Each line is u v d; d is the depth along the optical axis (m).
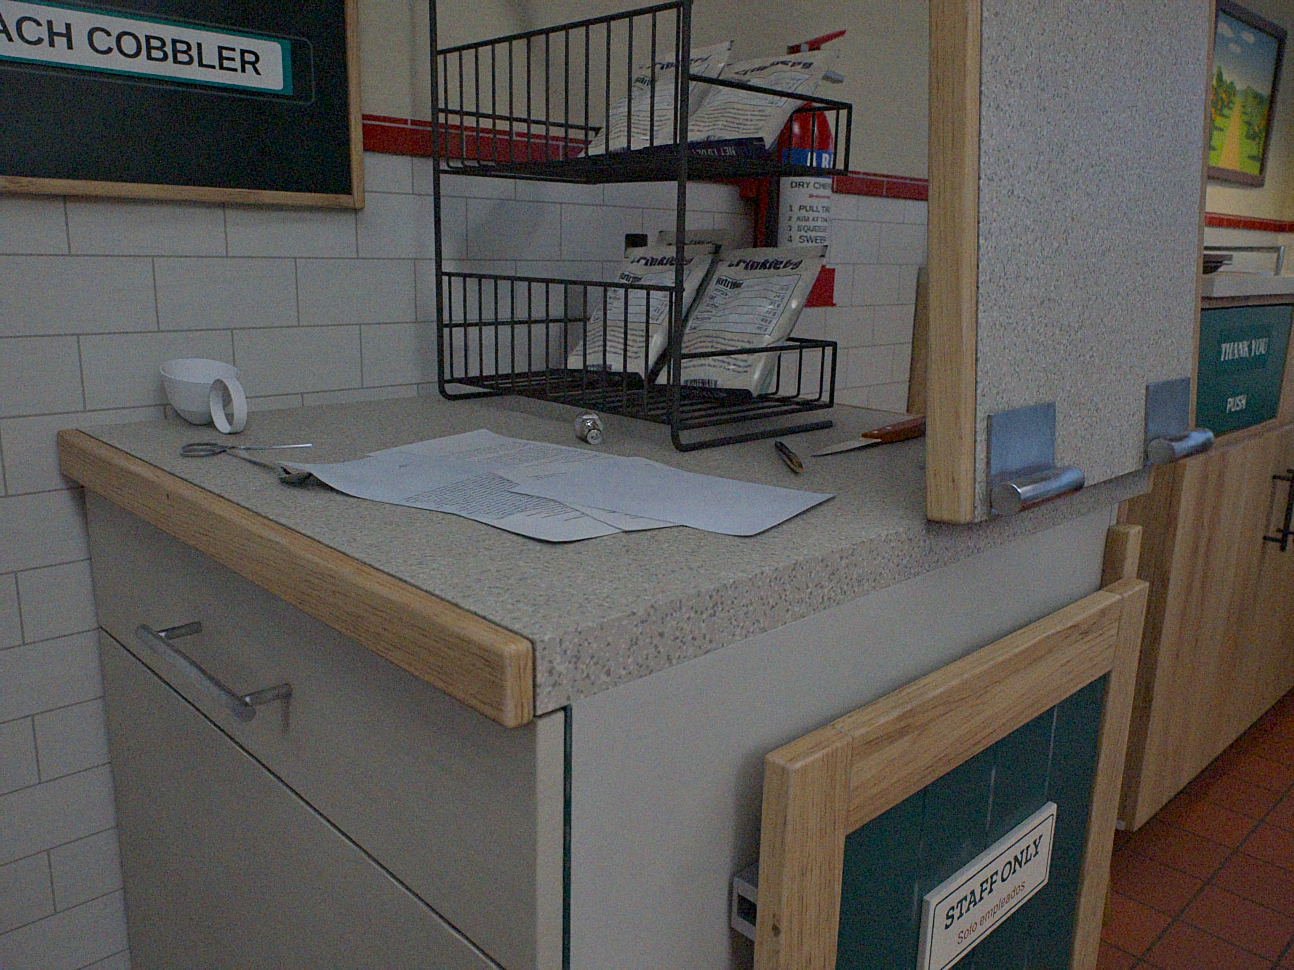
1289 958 1.657
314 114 1.125
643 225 1.506
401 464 0.875
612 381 1.183
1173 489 1.740
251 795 0.809
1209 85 0.947
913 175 1.959
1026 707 0.802
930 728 0.697
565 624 0.522
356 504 0.746
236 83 1.059
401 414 1.133
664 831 0.595
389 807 0.642
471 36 1.257
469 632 0.512
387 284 1.237
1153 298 0.902
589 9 1.371
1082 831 0.951
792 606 0.643
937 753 0.711
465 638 0.513
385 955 0.675
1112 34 0.799
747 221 1.659
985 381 0.711
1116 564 0.973
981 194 0.685
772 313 1.080
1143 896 1.808
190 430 1.010
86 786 1.097
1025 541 0.858
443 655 0.531
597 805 0.551
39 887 1.082
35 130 0.947
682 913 0.620
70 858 1.099
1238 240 3.266
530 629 0.514
